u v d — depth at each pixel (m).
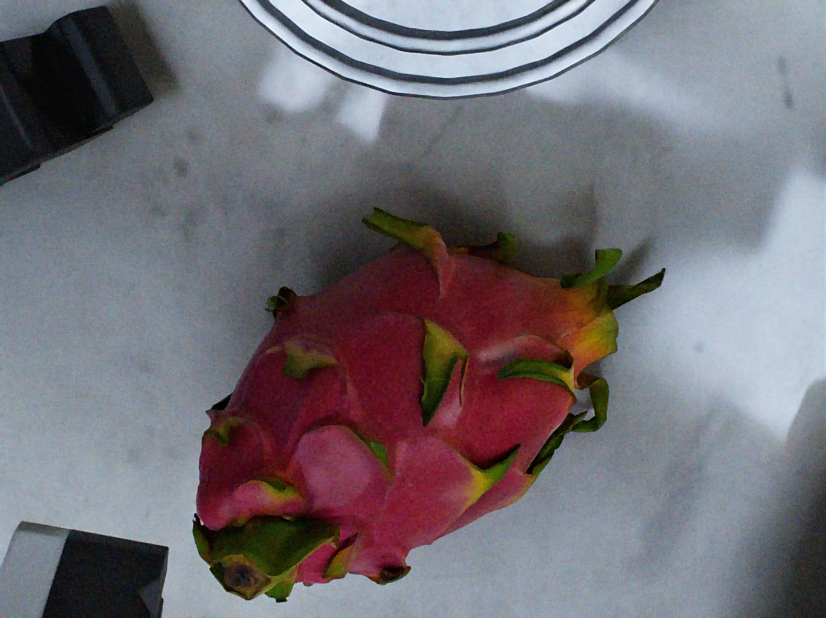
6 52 0.375
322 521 0.346
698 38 0.397
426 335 0.354
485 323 0.366
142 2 0.414
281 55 0.412
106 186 0.428
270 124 0.417
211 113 0.419
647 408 0.422
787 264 0.408
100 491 0.450
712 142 0.403
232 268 0.428
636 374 0.420
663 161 0.406
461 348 0.353
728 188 0.405
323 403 0.347
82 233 0.432
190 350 0.436
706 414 0.420
